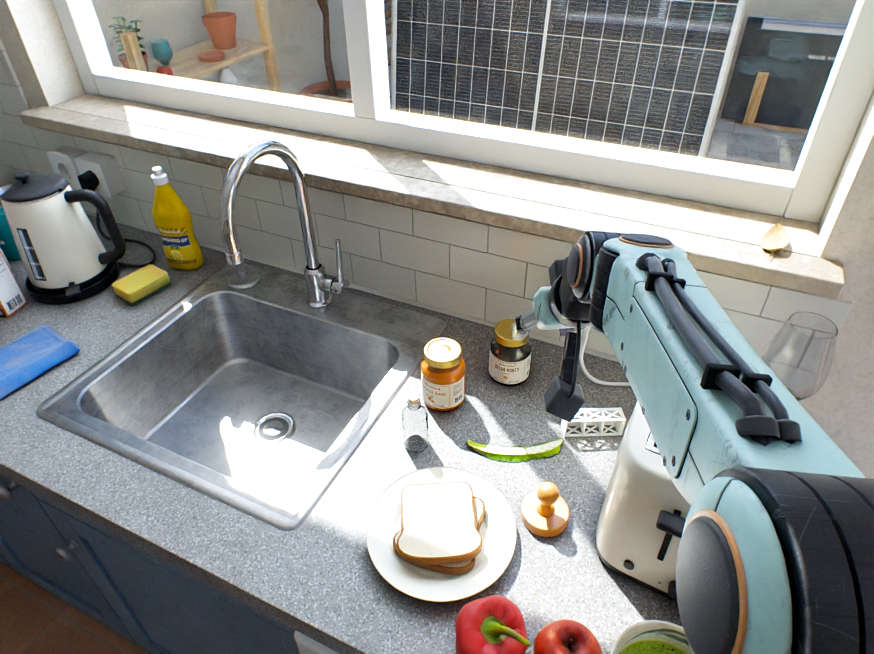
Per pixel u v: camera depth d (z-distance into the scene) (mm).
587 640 651
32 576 1553
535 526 809
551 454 919
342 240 1226
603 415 935
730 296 933
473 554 762
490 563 770
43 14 1345
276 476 1112
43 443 959
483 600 678
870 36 770
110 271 1316
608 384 1030
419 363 1088
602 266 355
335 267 1280
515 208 978
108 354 1117
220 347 1328
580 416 934
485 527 821
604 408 947
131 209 1479
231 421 1219
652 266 305
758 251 865
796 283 826
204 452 1159
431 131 1121
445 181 1060
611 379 1047
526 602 745
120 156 1384
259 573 781
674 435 239
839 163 864
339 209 1183
